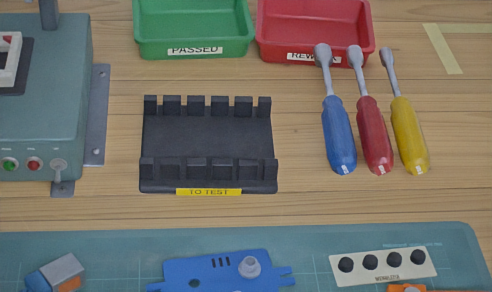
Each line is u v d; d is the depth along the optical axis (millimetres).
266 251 692
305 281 679
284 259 695
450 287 683
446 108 863
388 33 960
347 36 944
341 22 964
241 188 744
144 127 796
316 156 795
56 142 712
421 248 712
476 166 799
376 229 727
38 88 759
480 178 787
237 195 748
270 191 747
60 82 767
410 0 1017
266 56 891
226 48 888
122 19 945
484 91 889
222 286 662
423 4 1012
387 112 852
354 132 825
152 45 870
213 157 770
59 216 716
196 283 670
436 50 939
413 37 957
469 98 879
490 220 747
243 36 880
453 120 849
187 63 891
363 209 747
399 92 820
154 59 886
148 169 733
